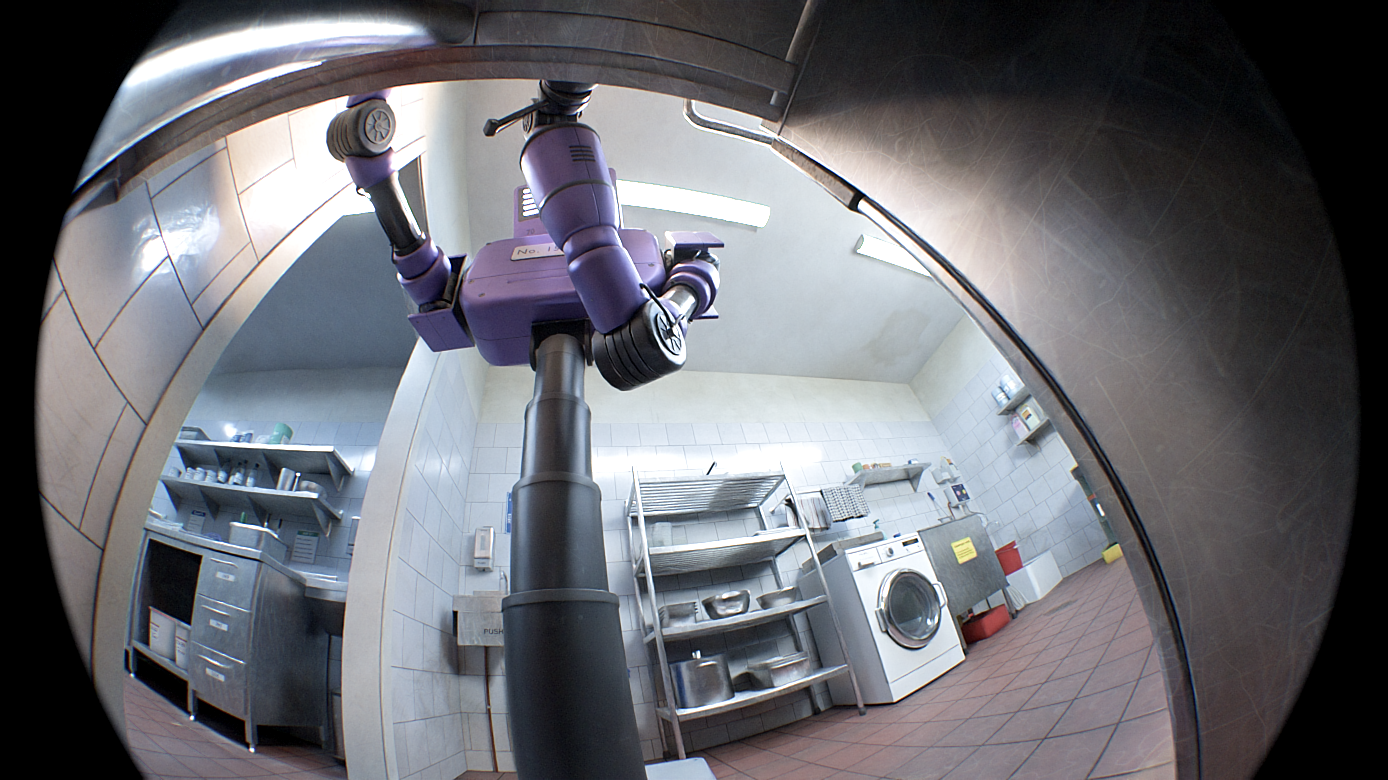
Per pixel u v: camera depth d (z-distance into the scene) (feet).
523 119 1.647
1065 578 6.735
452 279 2.719
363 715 2.050
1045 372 0.355
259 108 0.355
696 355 10.126
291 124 1.083
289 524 4.731
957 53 0.356
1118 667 1.469
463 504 6.402
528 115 1.583
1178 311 0.173
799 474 9.208
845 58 0.615
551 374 2.248
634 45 0.673
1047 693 2.012
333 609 3.618
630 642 5.830
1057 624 3.786
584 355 2.582
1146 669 1.103
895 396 12.633
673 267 2.911
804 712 5.571
